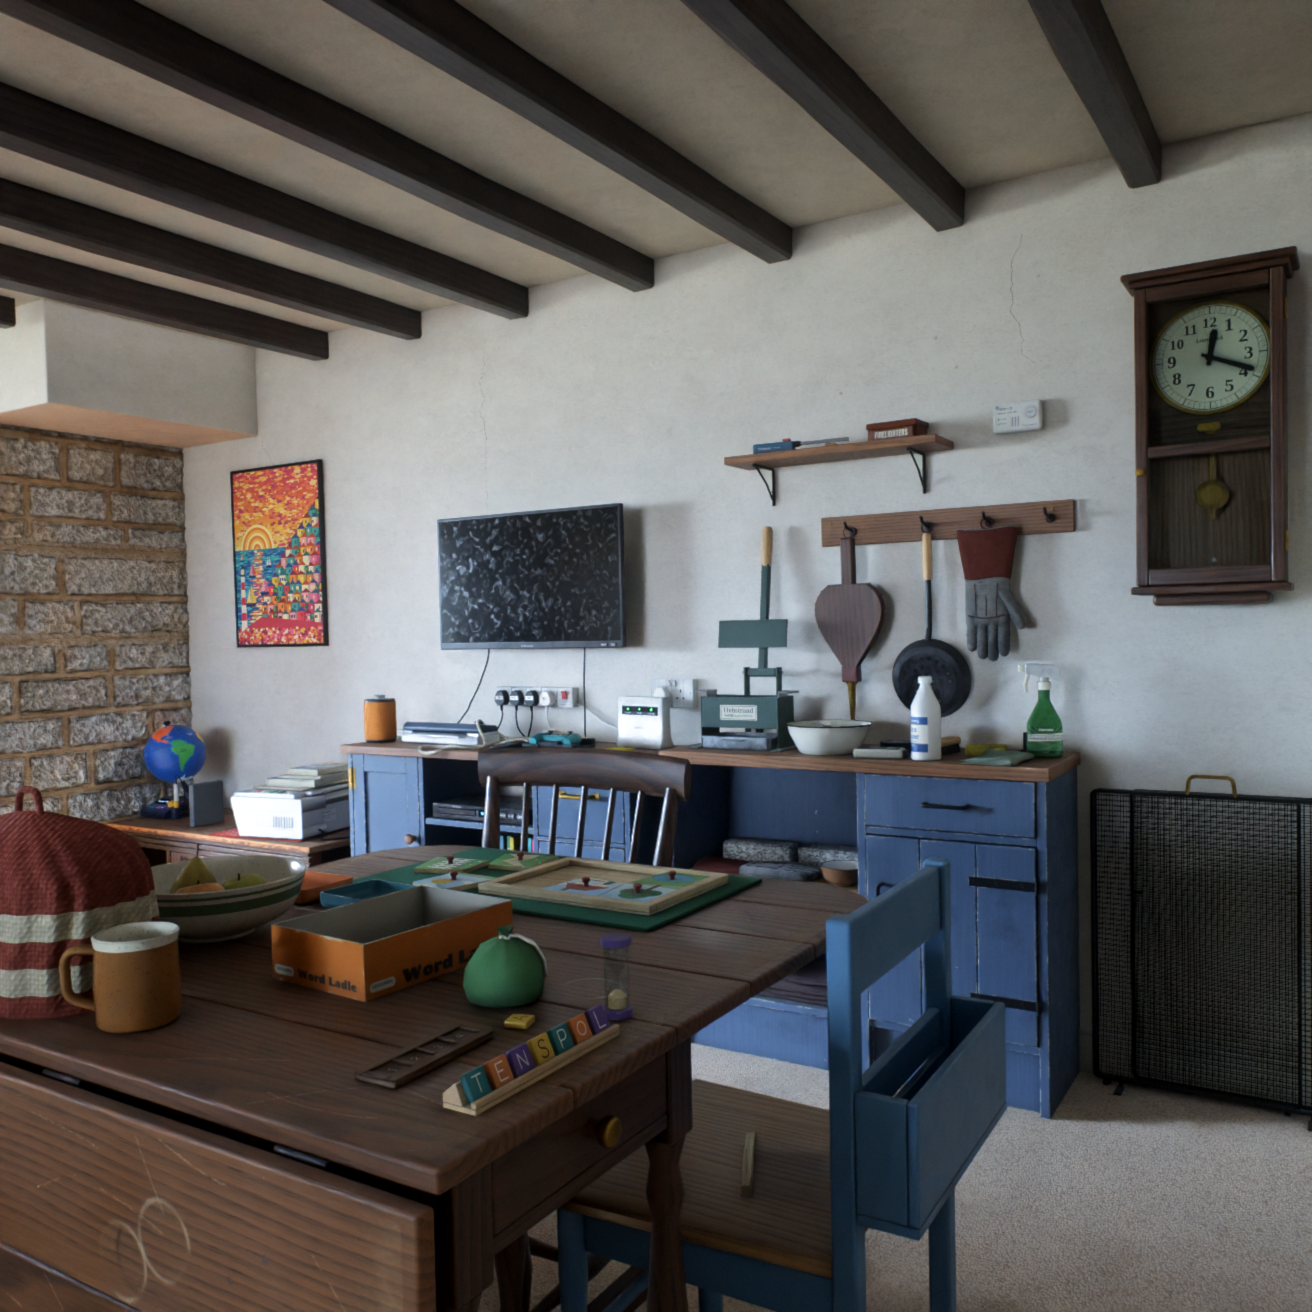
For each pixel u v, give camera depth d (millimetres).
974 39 2170
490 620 3658
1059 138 2625
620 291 3488
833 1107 1199
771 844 3156
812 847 3100
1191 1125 2524
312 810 3800
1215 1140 2449
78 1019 1172
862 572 3108
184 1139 944
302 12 2024
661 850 1887
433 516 3926
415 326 3898
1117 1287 1919
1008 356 2880
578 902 1583
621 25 2091
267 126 2283
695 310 3352
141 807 4469
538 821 3246
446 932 1300
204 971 1331
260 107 2202
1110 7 2067
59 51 2139
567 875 1768
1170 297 2556
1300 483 2552
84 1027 1147
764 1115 1579
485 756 2118
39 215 2790
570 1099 962
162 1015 1137
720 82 2319
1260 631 2604
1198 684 2677
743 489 3290
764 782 3269
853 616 3049
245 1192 903
